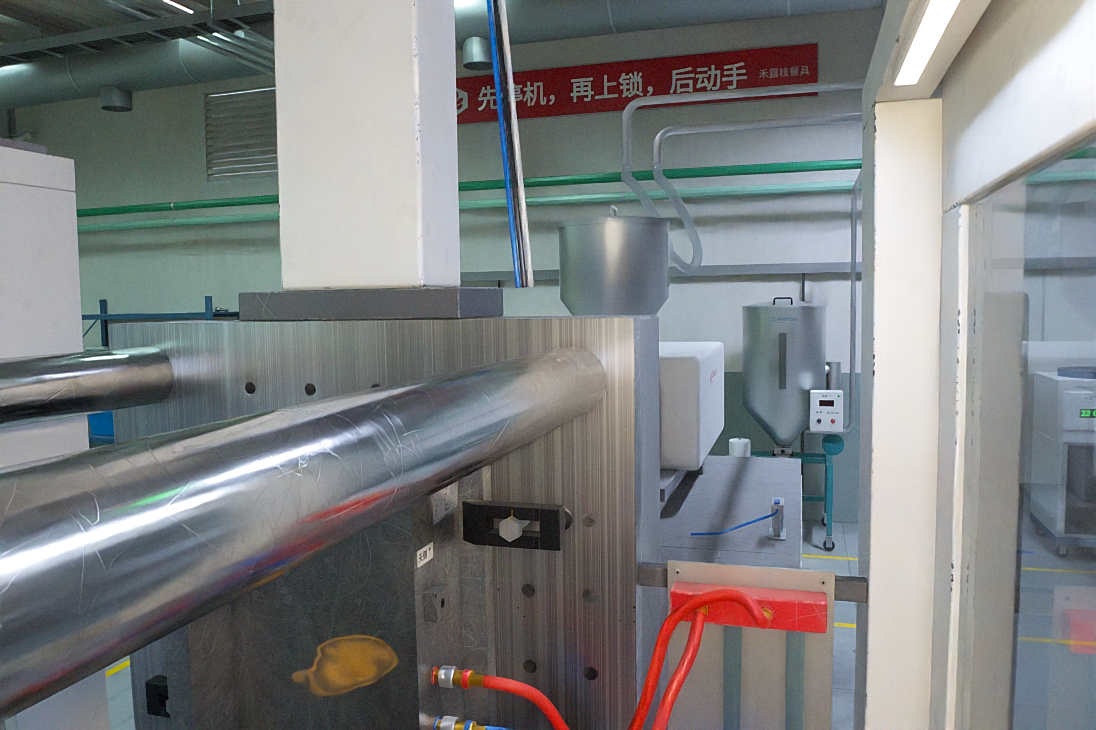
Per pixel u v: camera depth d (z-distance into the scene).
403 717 1.127
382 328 1.302
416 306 1.293
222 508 0.409
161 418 1.441
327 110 1.335
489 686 1.138
